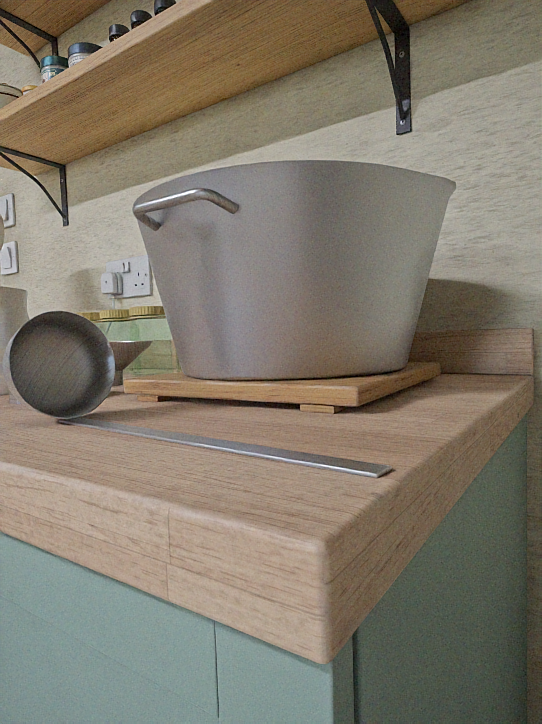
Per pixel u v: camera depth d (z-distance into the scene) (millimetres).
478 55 628
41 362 390
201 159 912
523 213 612
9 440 305
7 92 1043
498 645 441
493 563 416
